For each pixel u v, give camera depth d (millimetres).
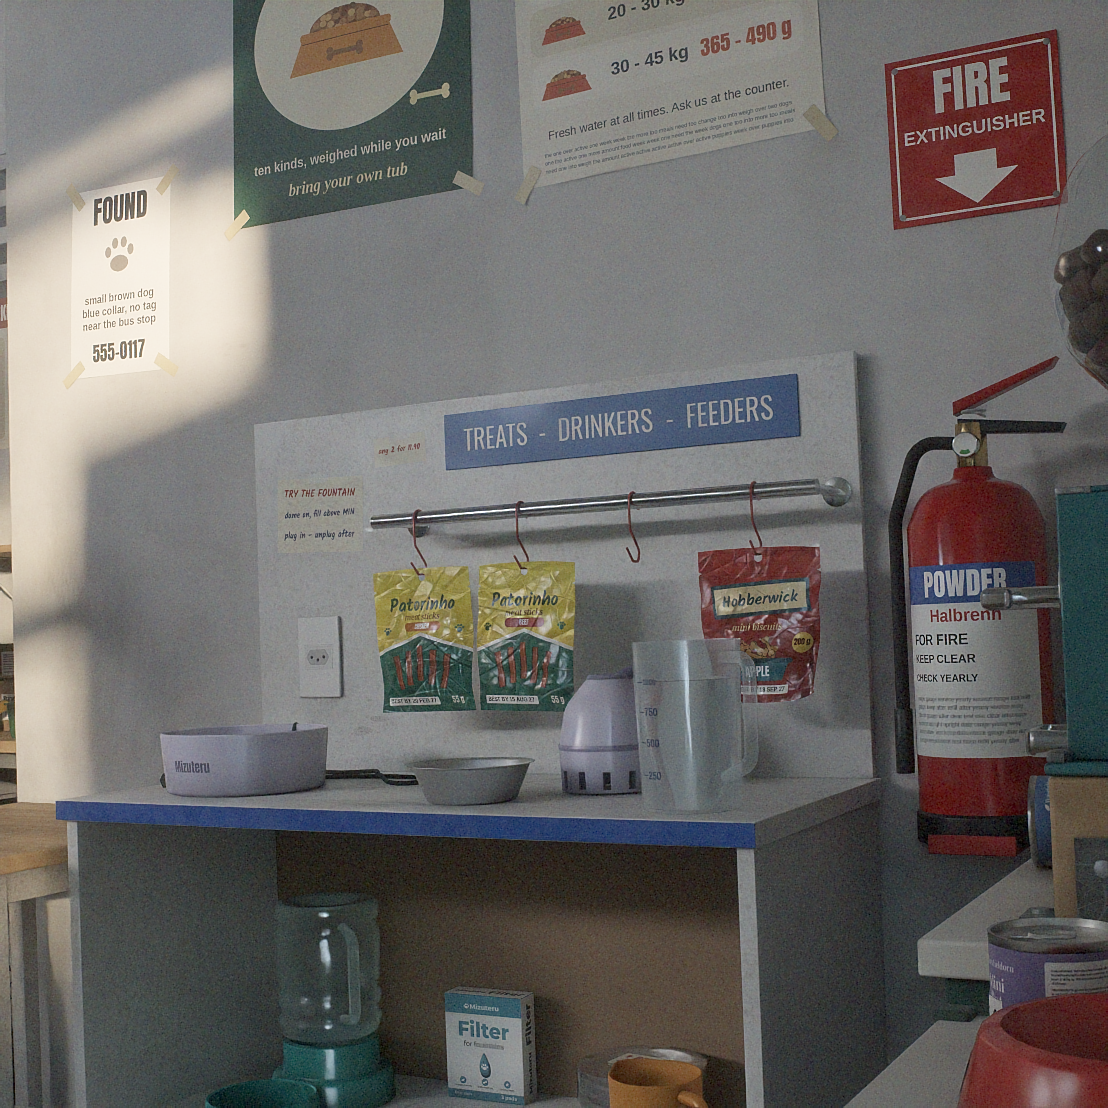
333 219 2199
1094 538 893
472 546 2046
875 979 1742
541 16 2035
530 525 2003
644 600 1921
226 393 2288
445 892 2053
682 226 1932
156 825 1987
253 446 2260
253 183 2271
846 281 1826
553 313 2019
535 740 1992
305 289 2220
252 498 2259
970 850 1560
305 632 2168
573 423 1972
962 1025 802
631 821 1491
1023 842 1558
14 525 2502
